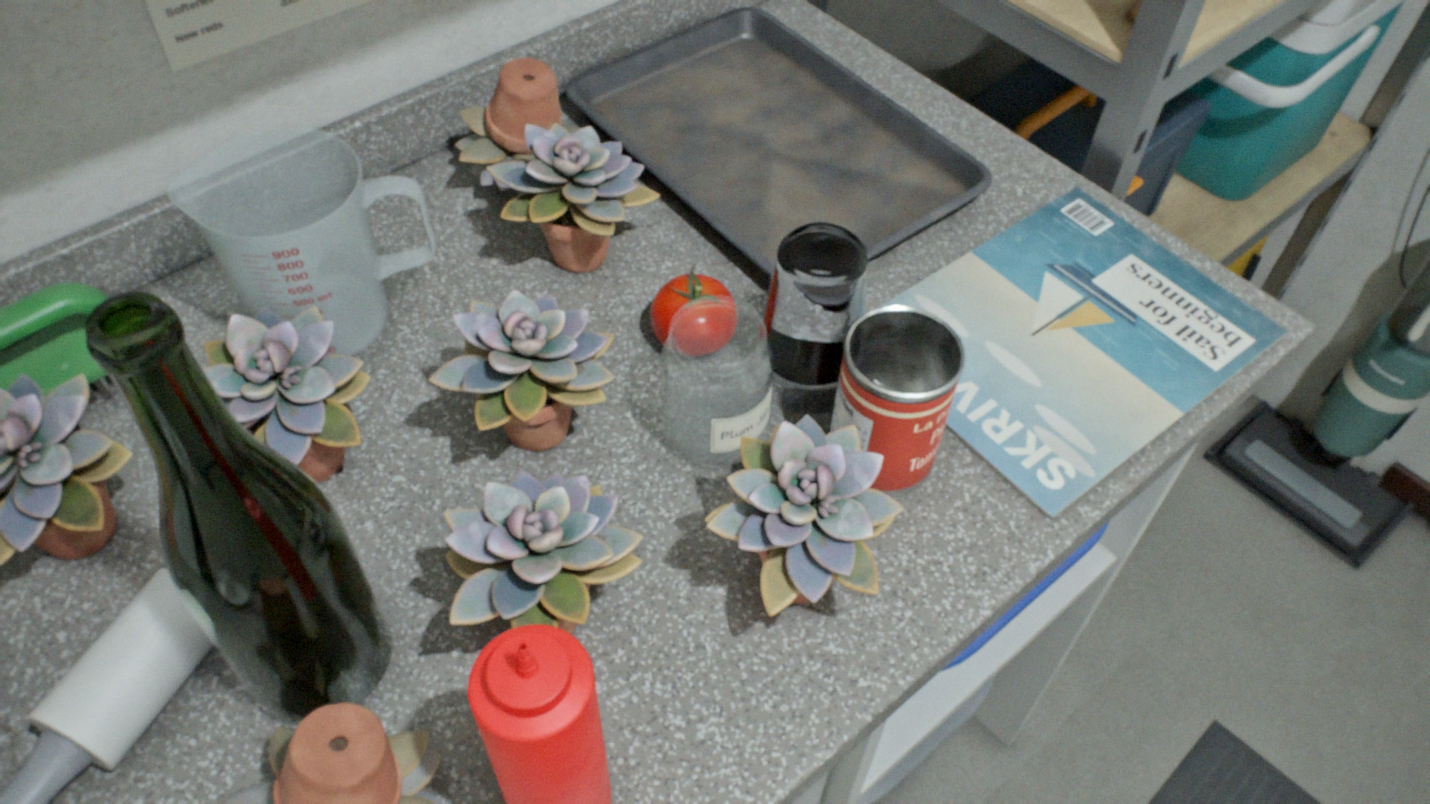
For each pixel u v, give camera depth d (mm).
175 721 631
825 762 630
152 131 791
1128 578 1741
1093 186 951
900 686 657
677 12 1043
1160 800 1517
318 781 500
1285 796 1524
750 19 1065
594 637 671
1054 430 776
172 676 616
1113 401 794
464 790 611
